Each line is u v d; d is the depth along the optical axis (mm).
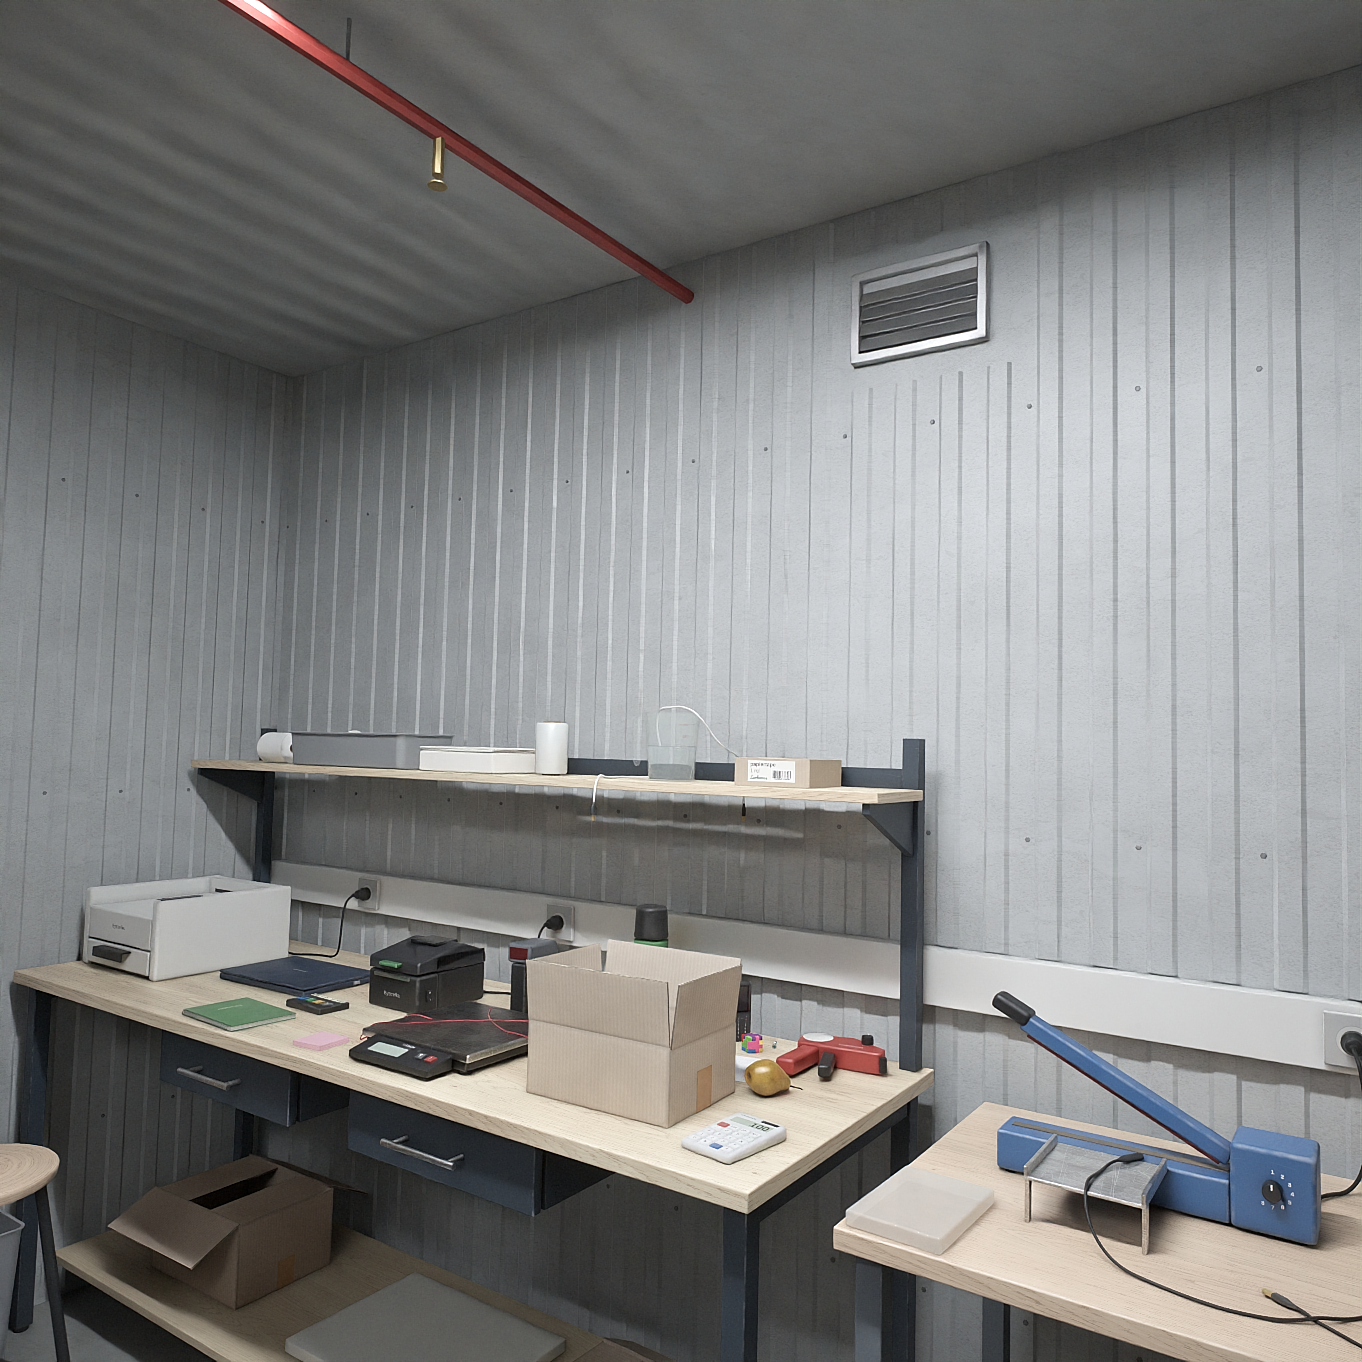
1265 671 1789
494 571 2838
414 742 2604
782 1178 1512
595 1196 2521
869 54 1769
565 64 1813
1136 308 1945
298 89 1900
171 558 3072
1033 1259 1345
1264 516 1804
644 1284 2425
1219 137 1877
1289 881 1745
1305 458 1775
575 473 2695
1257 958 1769
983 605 2074
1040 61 1777
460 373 2972
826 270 2315
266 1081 2083
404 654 3032
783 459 2347
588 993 1754
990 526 2070
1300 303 1793
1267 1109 1747
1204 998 1777
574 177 2174
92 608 2883
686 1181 1490
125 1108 2938
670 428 2532
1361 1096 1670
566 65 1816
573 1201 2560
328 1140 3079
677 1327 2370
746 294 2431
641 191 2223
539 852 2684
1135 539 1921
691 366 2515
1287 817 1752
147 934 2595
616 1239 2473
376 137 2046
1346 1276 1319
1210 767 1824
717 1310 2308
